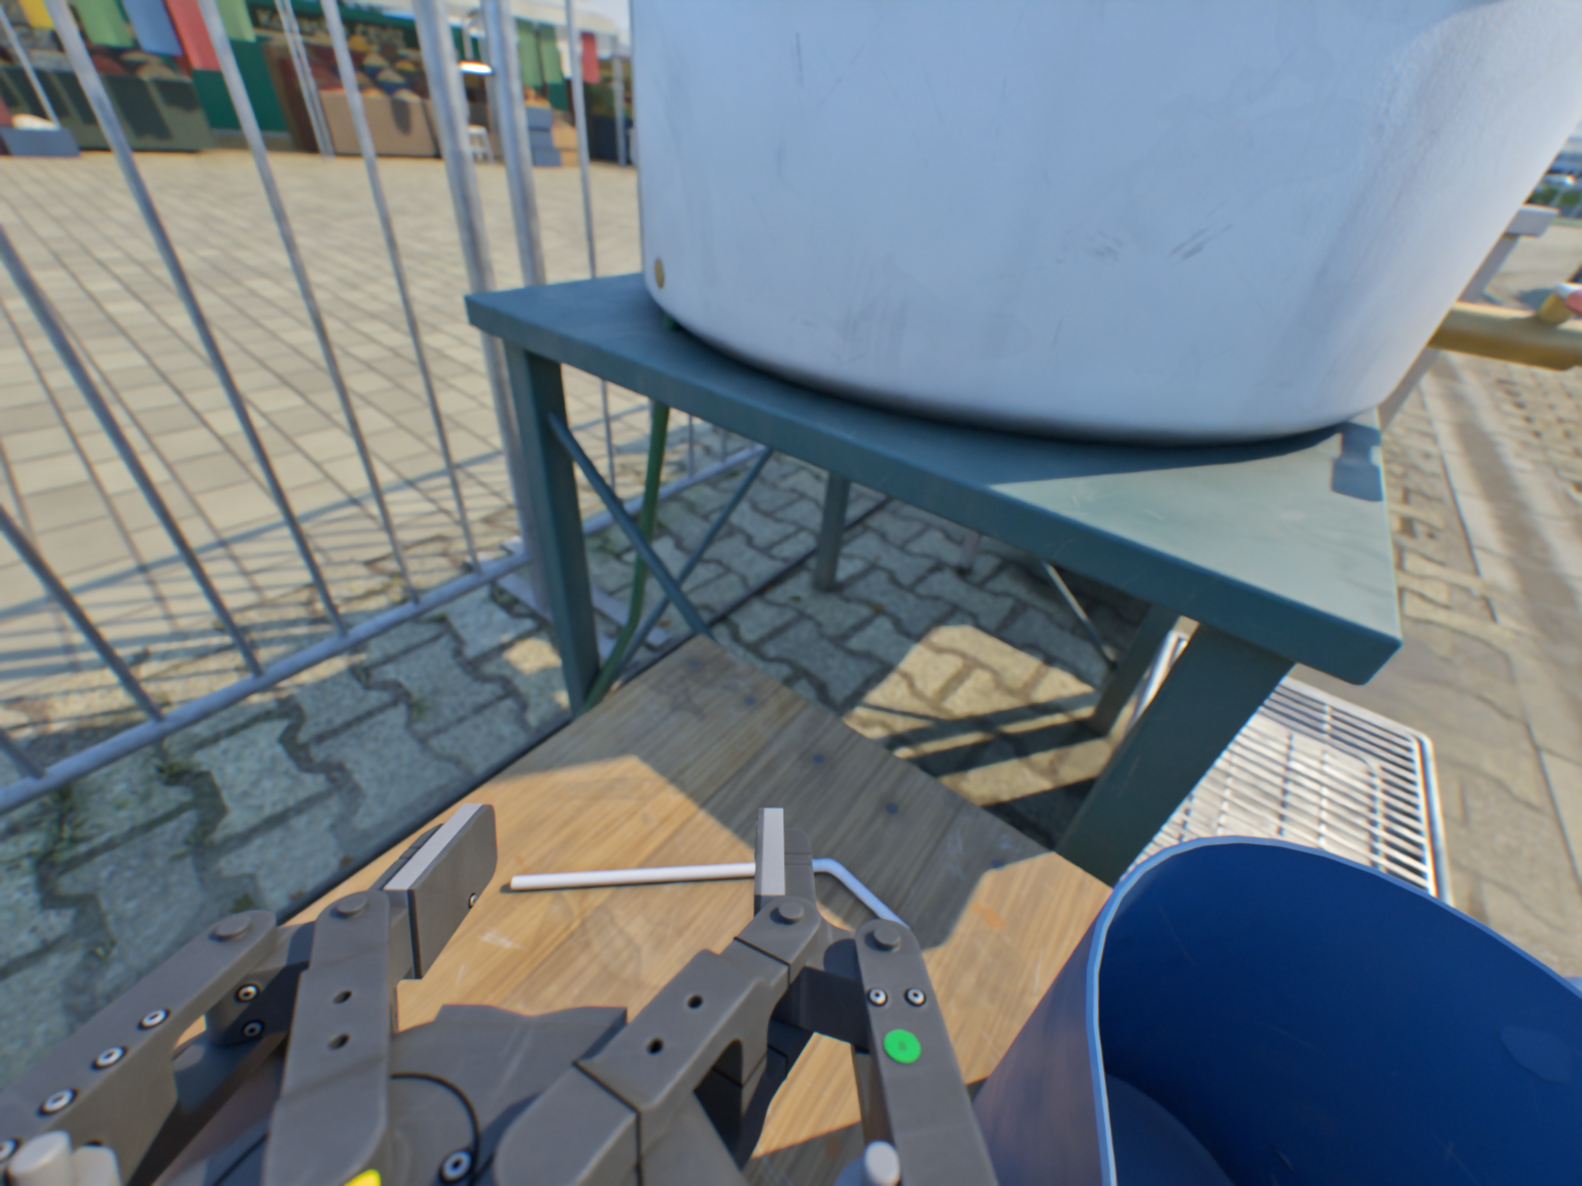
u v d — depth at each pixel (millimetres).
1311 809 707
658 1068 86
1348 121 282
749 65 345
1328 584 285
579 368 517
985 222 321
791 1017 120
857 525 1685
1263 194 298
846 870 332
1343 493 368
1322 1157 210
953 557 1592
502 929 300
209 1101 105
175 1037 99
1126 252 315
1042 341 346
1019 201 312
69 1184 81
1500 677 1378
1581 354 414
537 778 368
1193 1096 246
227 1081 109
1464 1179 174
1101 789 403
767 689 440
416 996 275
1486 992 165
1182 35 266
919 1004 103
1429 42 268
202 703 864
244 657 885
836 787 379
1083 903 332
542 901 312
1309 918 189
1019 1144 166
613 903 314
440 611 1259
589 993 281
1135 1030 245
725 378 448
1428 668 1375
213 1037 114
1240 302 328
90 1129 87
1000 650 1314
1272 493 360
